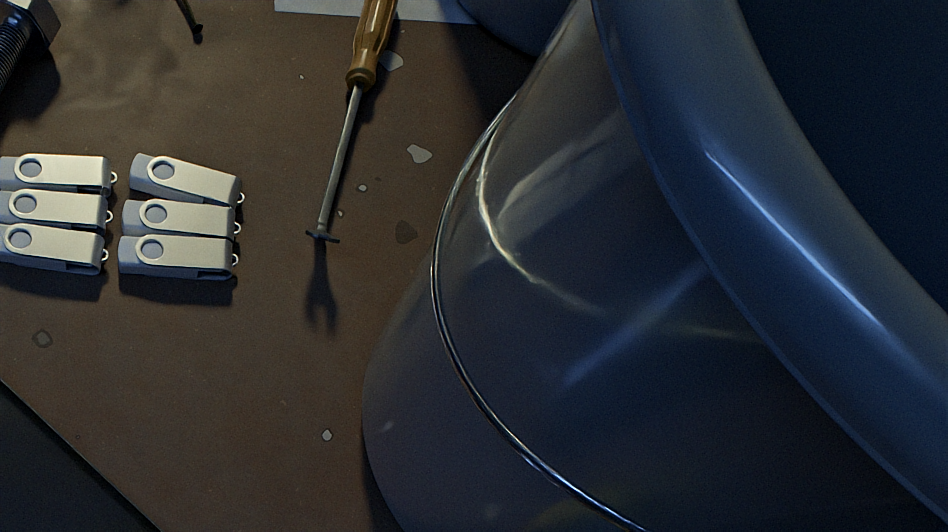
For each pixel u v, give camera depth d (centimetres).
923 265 30.6
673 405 17.3
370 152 43.7
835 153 31.0
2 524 36.1
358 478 38.5
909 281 11.3
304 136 43.7
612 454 20.1
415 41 46.0
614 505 21.4
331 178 42.1
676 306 15.9
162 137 43.2
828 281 11.4
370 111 44.4
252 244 41.7
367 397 36.9
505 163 22.1
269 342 40.2
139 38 44.9
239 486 38.1
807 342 11.8
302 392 39.6
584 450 21.0
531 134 20.4
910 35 26.9
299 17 45.9
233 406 39.2
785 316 11.9
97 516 36.4
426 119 44.5
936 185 29.3
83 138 42.9
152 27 45.1
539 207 19.7
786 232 11.7
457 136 44.3
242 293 40.9
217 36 45.2
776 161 11.7
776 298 11.9
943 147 28.5
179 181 41.0
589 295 18.3
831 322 11.5
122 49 44.6
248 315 40.6
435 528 33.1
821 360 11.8
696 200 12.5
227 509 37.7
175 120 43.5
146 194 42.1
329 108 44.3
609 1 13.6
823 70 29.0
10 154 42.3
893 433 11.5
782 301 11.9
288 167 43.1
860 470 14.4
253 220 42.1
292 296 41.0
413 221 42.7
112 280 40.6
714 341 15.4
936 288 30.4
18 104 43.2
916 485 11.7
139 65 44.4
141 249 39.9
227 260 40.0
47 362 39.2
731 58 12.2
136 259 39.8
